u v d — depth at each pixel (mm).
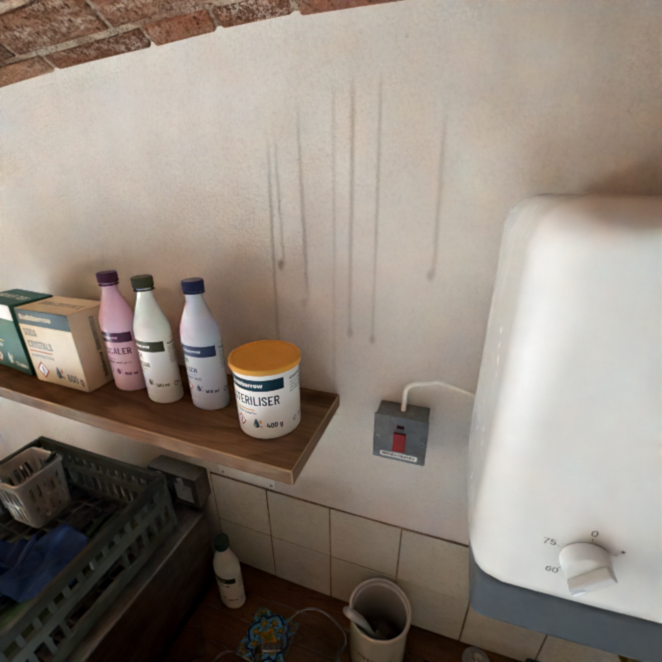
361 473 669
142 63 523
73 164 640
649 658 308
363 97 441
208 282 630
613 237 207
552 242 226
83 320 598
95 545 579
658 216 200
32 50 541
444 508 632
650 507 254
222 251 596
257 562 897
